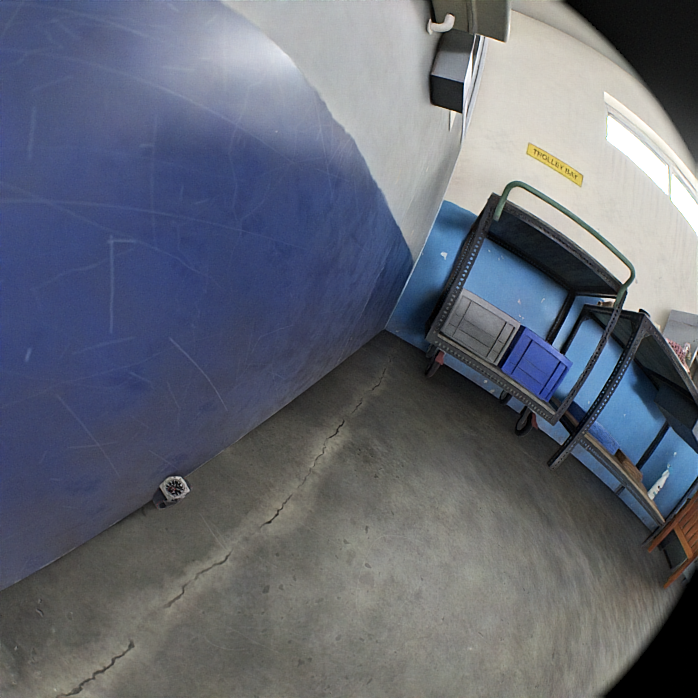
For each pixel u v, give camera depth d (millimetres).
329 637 194
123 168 91
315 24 85
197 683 126
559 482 628
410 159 387
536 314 1029
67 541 182
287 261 255
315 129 167
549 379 755
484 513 420
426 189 645
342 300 485
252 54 86
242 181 151
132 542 235
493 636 175
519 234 817
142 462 232
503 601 229
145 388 188
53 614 130
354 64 137
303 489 382
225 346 249
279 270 252
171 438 254
